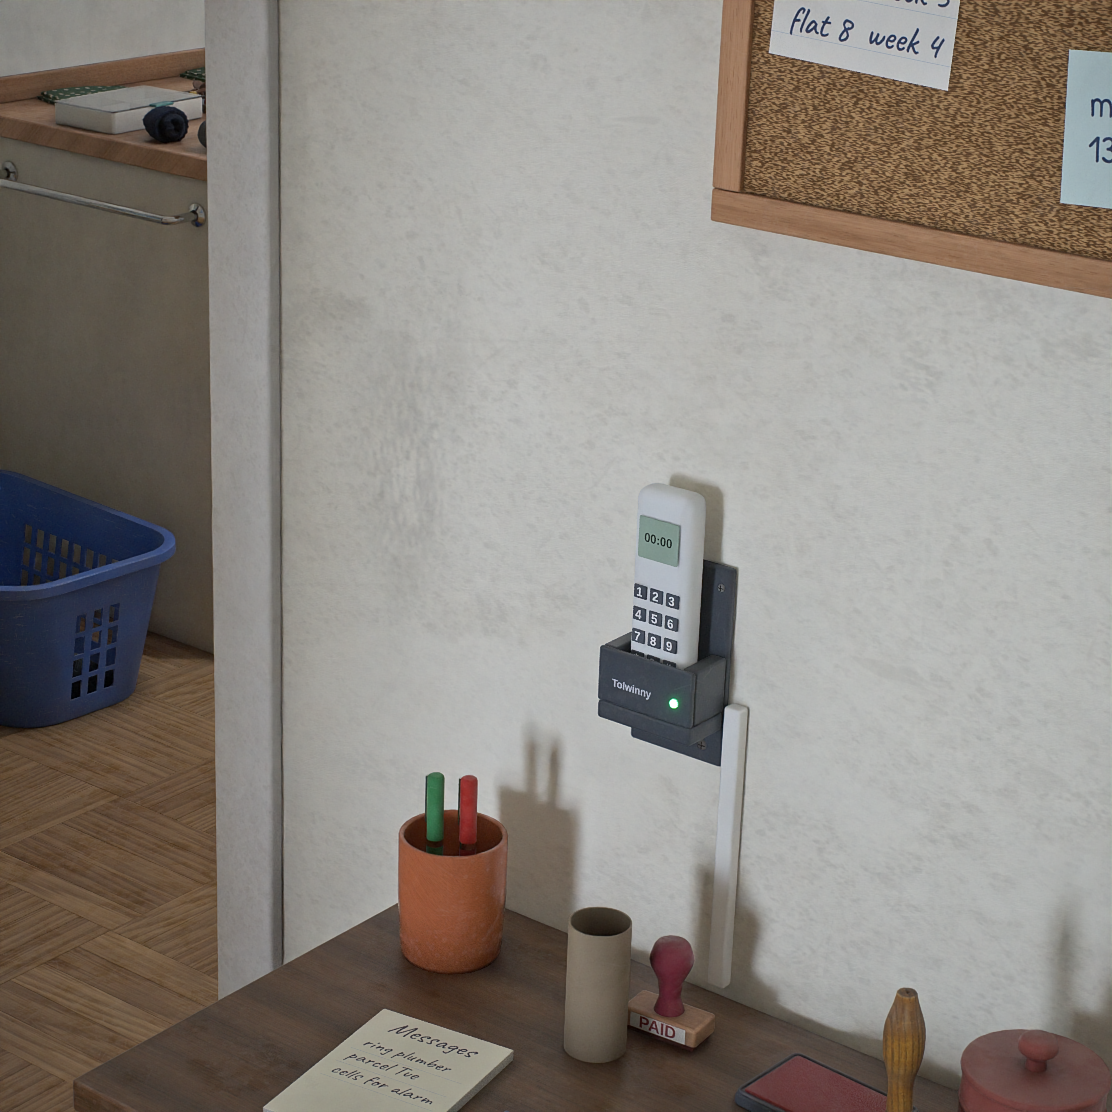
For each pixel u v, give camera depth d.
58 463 4.590
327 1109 1.665
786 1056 1.761
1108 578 1.576
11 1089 3.146
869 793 1.731
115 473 4.501
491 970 1.858
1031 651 1.624
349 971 1.850
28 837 3.785
